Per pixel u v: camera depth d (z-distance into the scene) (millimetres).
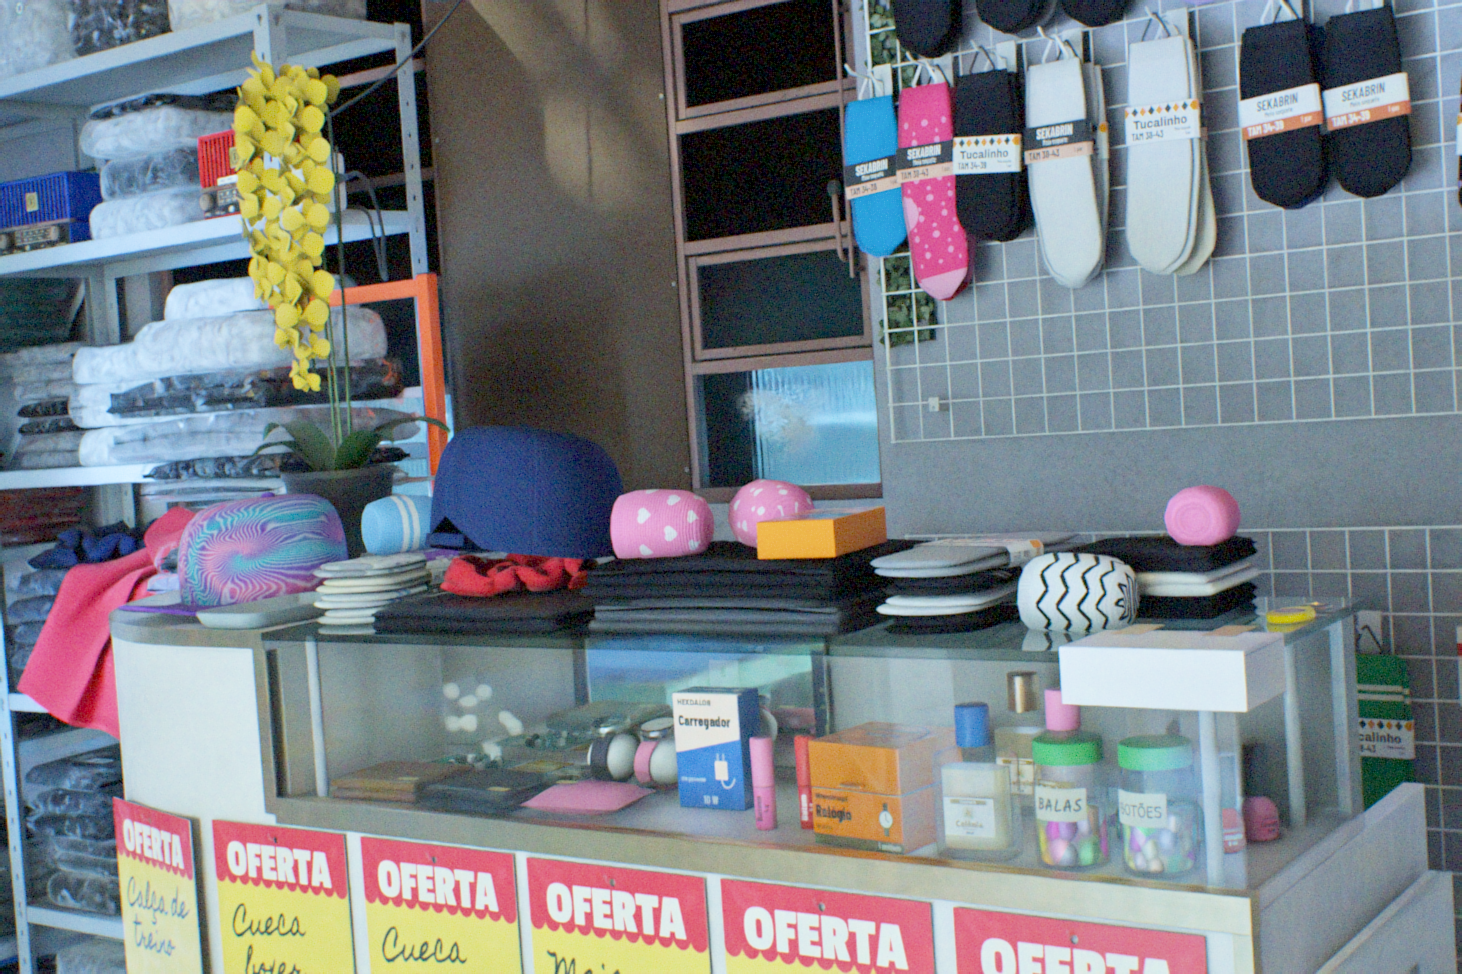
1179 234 2383
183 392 2594
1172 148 2377
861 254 2839
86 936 4086
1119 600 1389
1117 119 2541
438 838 1706
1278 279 2428
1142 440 2555
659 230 3046
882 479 2804
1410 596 2359
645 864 1563
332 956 1801
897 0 2619
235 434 2510
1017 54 2621
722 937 1525
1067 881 1333
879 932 1429
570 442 1728
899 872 1416
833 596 1479
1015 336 2656
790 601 1510
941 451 2741
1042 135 2501
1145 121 2395
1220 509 1432
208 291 3188
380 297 2783
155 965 1993
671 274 3039
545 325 3206
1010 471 2677
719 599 1550
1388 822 1514
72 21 3311
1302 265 2408
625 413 3117
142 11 3213
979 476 2707
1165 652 1271
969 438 2676
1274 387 2442
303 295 2182
